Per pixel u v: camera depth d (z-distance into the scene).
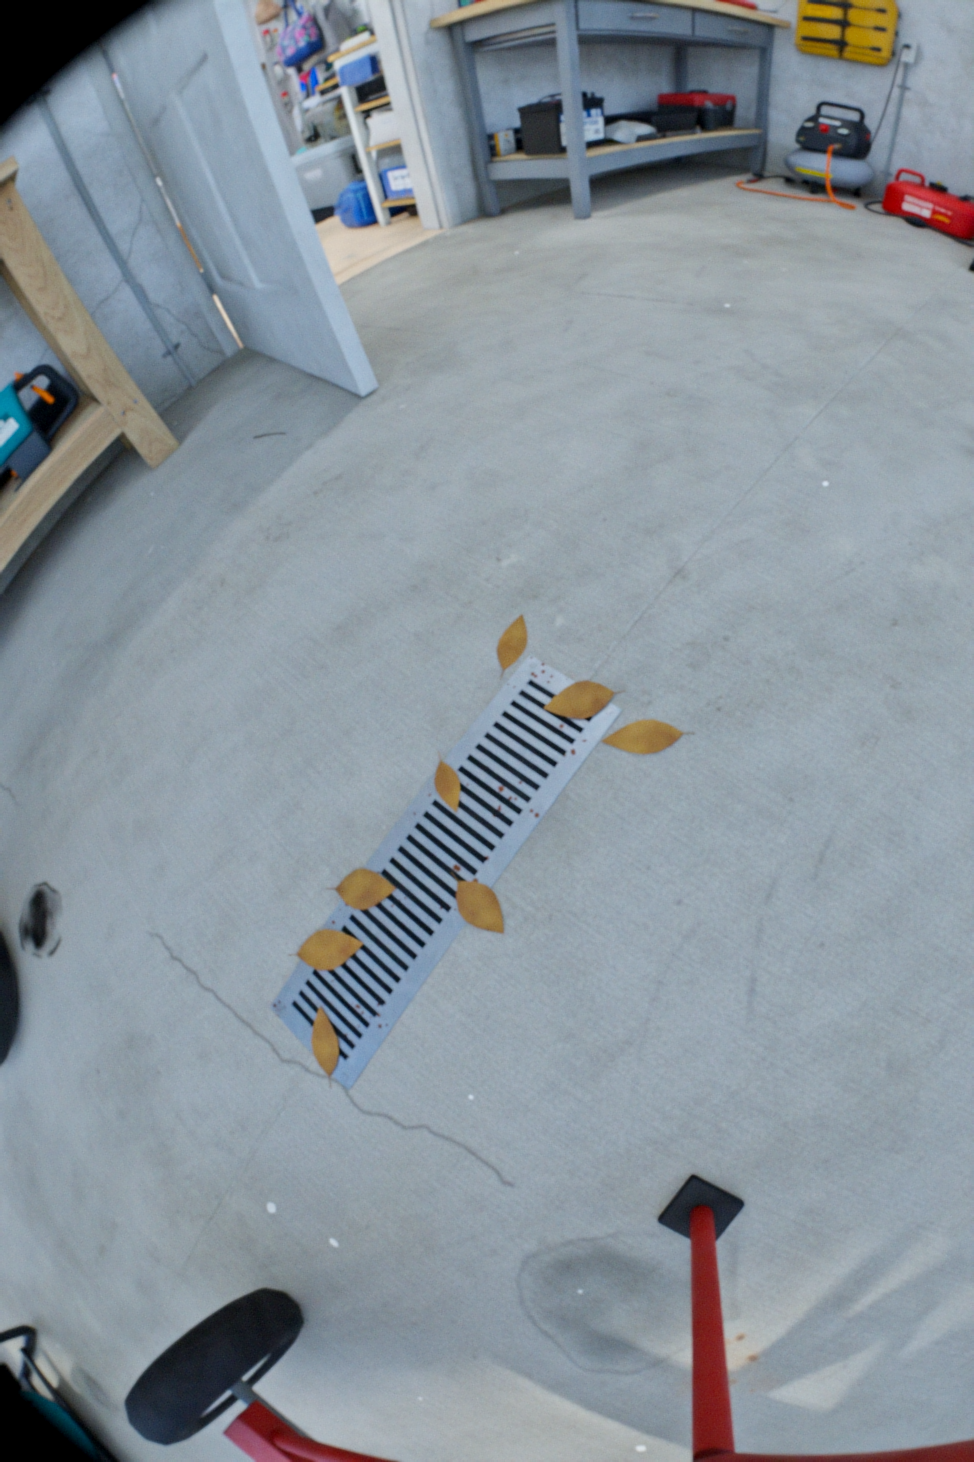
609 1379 0.311
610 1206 0.394
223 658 0.620
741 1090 0.436
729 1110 0.429
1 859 0.499
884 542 0.667
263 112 0.282
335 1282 0.339
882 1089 0.430
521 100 1.052
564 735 0.565
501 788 0.545
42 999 0.425
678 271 1.033
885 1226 0.374
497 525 0.683
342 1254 0.355
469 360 0.870
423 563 0.662
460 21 0.593
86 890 0.492
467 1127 0.421
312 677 0.602
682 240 1.145
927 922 0.488
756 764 0.553
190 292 0.803
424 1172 0.401
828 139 1.238
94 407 0.639
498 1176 0.403
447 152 1.066
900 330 0.930
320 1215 0.372
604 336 0.885
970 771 0.546
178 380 0.954
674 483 0.706
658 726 0.568
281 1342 0.231
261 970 0.471
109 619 0.670
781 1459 0.086
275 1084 0.425
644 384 0.808
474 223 1.337
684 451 0.734
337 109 1.368
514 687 0.587
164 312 0.779
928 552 0.662
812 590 0.634
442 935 0.490
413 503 0.709
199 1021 0.443
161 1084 0.408
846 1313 0.336
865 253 1.158
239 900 0.498
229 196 0.464
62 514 0.844
